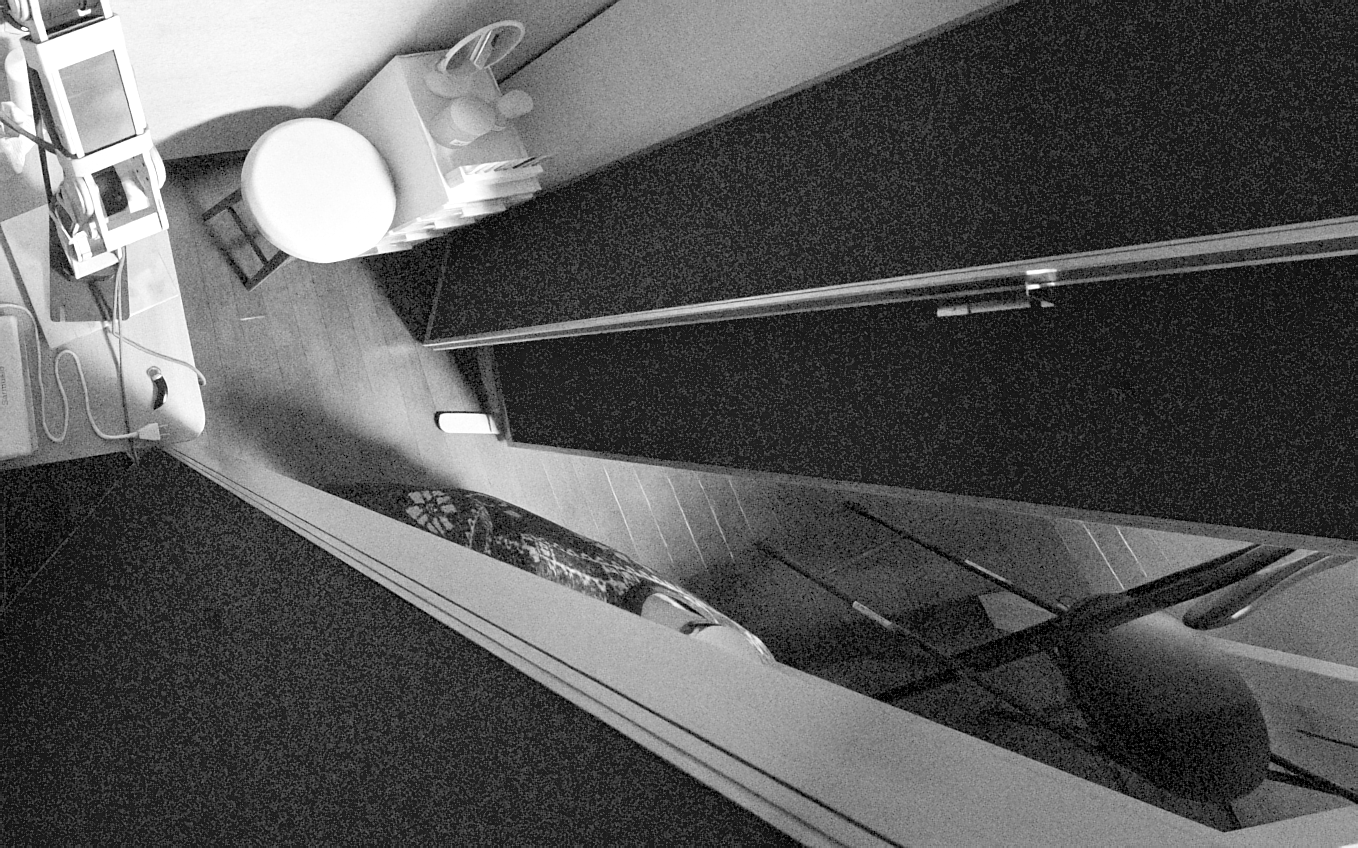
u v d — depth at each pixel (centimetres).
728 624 91.9
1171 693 102.9
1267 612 145.7
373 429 157.7
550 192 137.0
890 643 143.0
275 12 109.9
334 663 40.2
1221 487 59.3
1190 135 54.3
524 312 129.5
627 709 24.4
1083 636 103.8
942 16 79.5
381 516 48.4
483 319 142.1
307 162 133.7
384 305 168.3
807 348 92.6
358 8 112.7
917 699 139.5
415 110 125.3
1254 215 49.6
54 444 91.5
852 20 88.1
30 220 101.3
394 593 40.6
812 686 20.5
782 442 95.6
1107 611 101.2
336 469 154.5
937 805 16.7
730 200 94.3
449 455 155.8
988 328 74.5
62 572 123.5
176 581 72.3
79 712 66.0
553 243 129.2
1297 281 55.9
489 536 102.8
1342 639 144.0
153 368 95.3
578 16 128.3
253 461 155.0
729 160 97.1
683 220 100.9
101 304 95.8
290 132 136.4
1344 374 53.7
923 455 79.9
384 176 133.0
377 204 130.8
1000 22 70.6
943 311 67.9
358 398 160.2
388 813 29.3
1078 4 64.8
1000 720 138.3
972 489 75.5
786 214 85.3
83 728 62.3
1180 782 99.8
